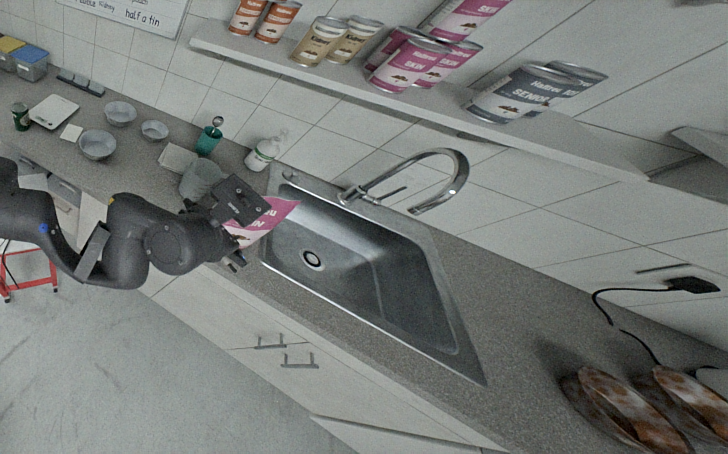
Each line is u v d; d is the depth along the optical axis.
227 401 1.182
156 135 1.111
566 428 0.553
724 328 0.669
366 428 0.884
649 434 0.545
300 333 0.775
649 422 0.551
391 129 0.803
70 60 1.387
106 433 1.082
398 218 0.906
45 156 0.978
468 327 0.678
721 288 0.624
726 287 0.618
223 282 0.842
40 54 1.276
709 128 0.519
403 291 0.818
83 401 1.143
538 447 0.529
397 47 0.615
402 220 0.901
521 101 0.503
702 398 0.588
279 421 1.150
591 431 0.553
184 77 1.082
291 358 0.895
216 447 1.080
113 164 0.977
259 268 0.743
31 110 1.138
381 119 0.801
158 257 0.312
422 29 0.599
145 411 1.137
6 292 1.288
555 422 0.558
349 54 0.670
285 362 0.880
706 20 0.460
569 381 0.594
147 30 1.032
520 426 0.549
